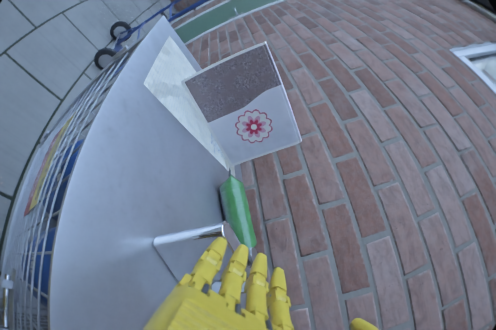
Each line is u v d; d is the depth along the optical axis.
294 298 0.377
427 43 0.518
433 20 0.553
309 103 0.616
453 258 0.254
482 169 0.283
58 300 0.078
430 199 0.339
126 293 0.135
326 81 0.633
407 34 0.582
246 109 0.418
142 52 0.268
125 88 0.216
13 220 0.391
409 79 0.493
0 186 0.390
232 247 0.175
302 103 0.627
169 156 0.275
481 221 0.245
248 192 0.554
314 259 0.404
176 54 0.394
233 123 0.440
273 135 0.455
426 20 0.573
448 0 0.569
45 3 0.564
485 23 0.388
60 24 0.715
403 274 0.302
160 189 0.235
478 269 0.206
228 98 0.403
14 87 0.474
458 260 0.246
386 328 0.261
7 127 0.446
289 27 0.932
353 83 0.581
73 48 0.838
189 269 0.191
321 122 0.563
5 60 0.403
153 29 0.317
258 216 0.509
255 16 1.205
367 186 0.427
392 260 0.327
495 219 0.221
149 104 0.260
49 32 0.643
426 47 0.513
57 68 0.727
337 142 0.513
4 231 0.365
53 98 0.705
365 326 0.080
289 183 0.516
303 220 0.456
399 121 0.455
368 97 0.532
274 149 0.479
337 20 0.809
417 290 0.268
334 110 0.566
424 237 0.312
